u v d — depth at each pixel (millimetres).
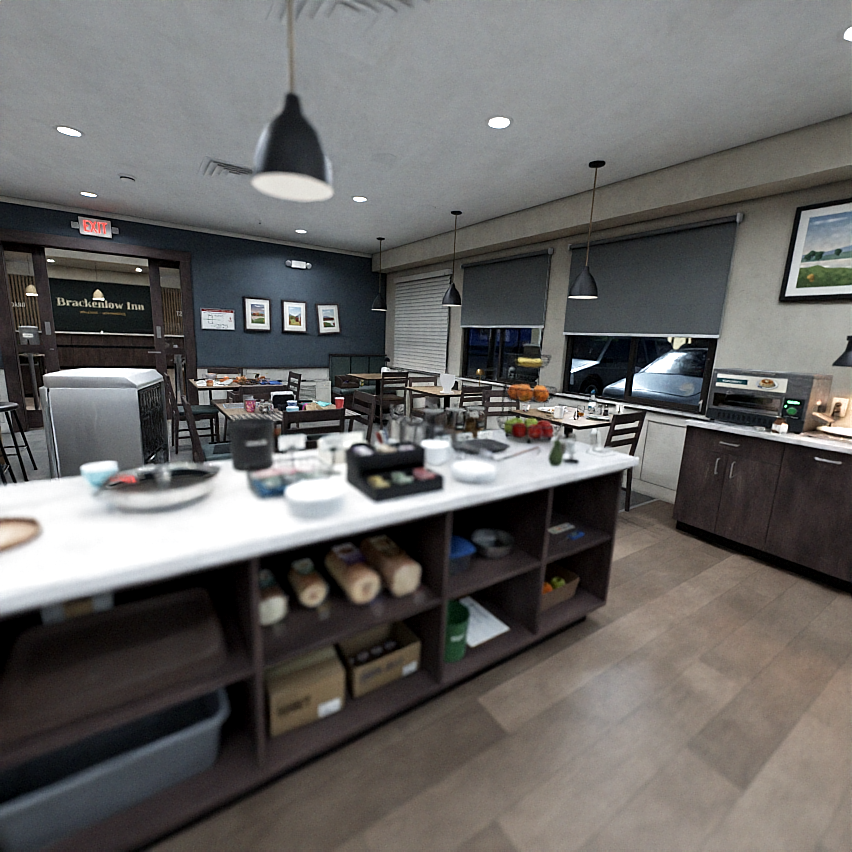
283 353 6990
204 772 1223
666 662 1901
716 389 3047
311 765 1383
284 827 1207
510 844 1189
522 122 2795
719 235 3376
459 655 1687
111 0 1891
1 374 5179
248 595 1152
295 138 1186
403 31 1999
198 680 1110
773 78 2238
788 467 2635
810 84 2275
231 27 2029
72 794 1031
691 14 1833
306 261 6925
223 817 1225
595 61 2163
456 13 1883
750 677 1834
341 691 1431
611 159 3294
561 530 2087
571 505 2240
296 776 1346
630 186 3640
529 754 1450
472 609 2005
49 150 3574
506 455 1918
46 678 1036
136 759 1079
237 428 1505
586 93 2442
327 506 1184
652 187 3491
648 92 2408
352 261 7348
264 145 1188
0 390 5200
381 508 1271
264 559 1712
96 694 985
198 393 6398
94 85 2571
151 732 1332
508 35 2005
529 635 1851
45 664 1078
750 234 3219
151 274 5953
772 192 3037
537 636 1856
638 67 2196
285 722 1344
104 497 1133
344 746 1449
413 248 6426
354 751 1435
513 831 1220
